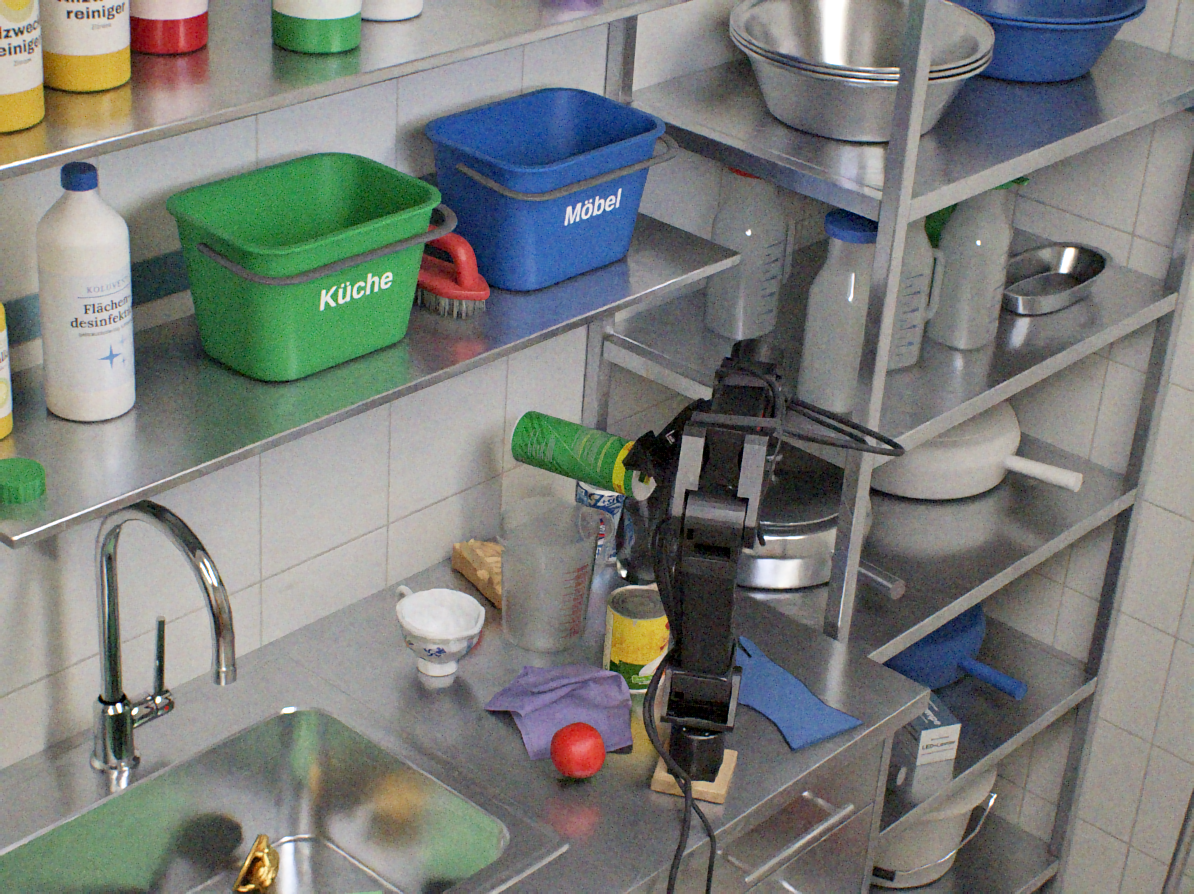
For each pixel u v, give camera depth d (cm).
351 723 247.1
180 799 240.4
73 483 198.4
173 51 200.5
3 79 178.1
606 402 289.5
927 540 307.4
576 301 241.5
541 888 224.5
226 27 209.2
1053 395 335.9
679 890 241.6
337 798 251.9
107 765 235.8
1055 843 358.3
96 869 234.1
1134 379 325.2
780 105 263.3
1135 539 334.0
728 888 250.2
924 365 283.3
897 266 249.2
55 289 202.4
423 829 242.5
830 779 259.5
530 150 254.9
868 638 283.8
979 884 351.3
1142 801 348.8
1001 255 283.3
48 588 231.3
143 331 227.1
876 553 303.2
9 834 225.8
